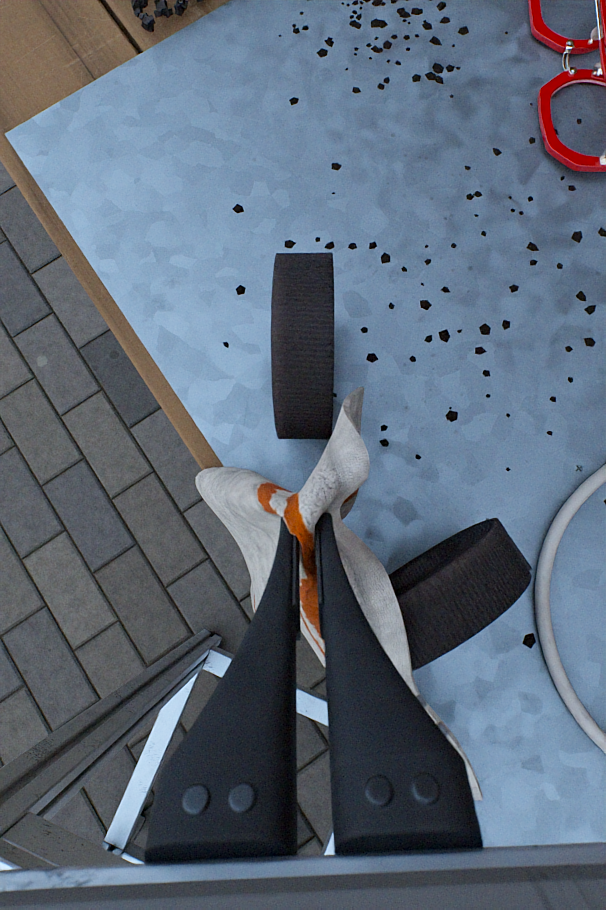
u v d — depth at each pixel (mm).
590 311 293
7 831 345
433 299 297
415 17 329
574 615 266
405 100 319
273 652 116
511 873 78
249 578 1133
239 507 193
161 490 1170
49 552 1151
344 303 297
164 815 91
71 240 308
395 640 186
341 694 107
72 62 329
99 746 489
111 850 922
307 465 282
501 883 76
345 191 309
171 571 1139
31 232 1284
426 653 188
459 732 258
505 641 265
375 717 102
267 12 332
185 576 1139
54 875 91
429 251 302
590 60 321
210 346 295
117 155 316
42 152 318
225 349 294
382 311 296
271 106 320
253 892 77
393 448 283
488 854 90
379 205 307
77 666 1110
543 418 284
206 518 1157
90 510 1165
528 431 283
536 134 313
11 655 1121
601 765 254
